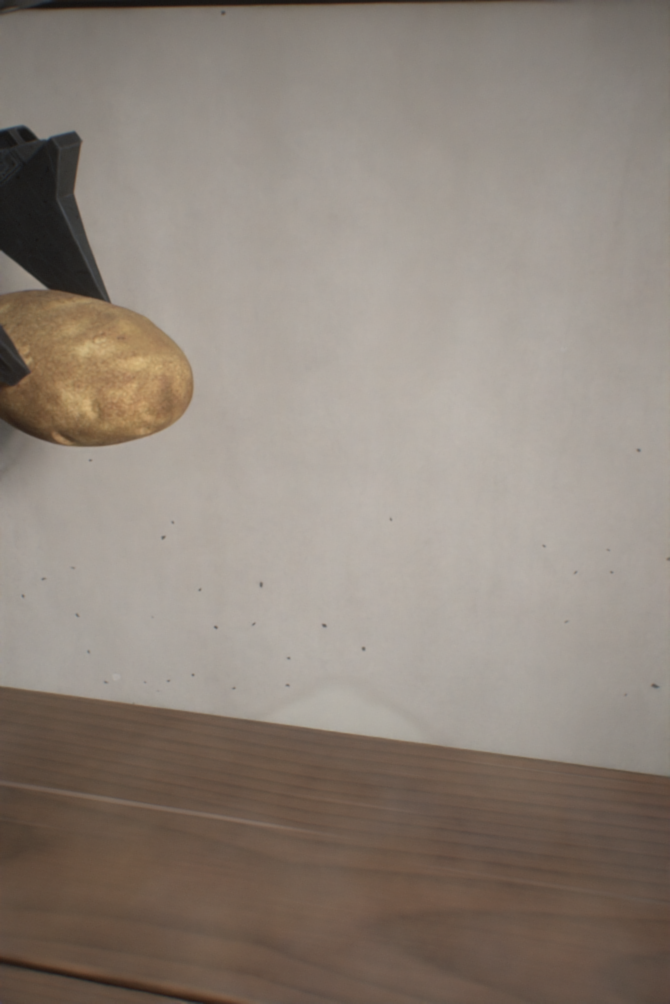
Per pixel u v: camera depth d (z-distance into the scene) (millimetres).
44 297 390
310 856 466
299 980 405
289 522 569
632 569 534
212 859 465
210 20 448
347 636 599
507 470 523
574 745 600
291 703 635
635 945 419
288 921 432
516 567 550
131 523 594
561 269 467
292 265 495
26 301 387
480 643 580
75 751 535
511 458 519
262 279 502
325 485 552
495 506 534
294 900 442
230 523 578
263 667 625
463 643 582
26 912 438
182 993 403
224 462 559
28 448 584
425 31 431
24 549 622
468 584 562
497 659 583
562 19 417
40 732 550
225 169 479
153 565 606
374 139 457
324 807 494
